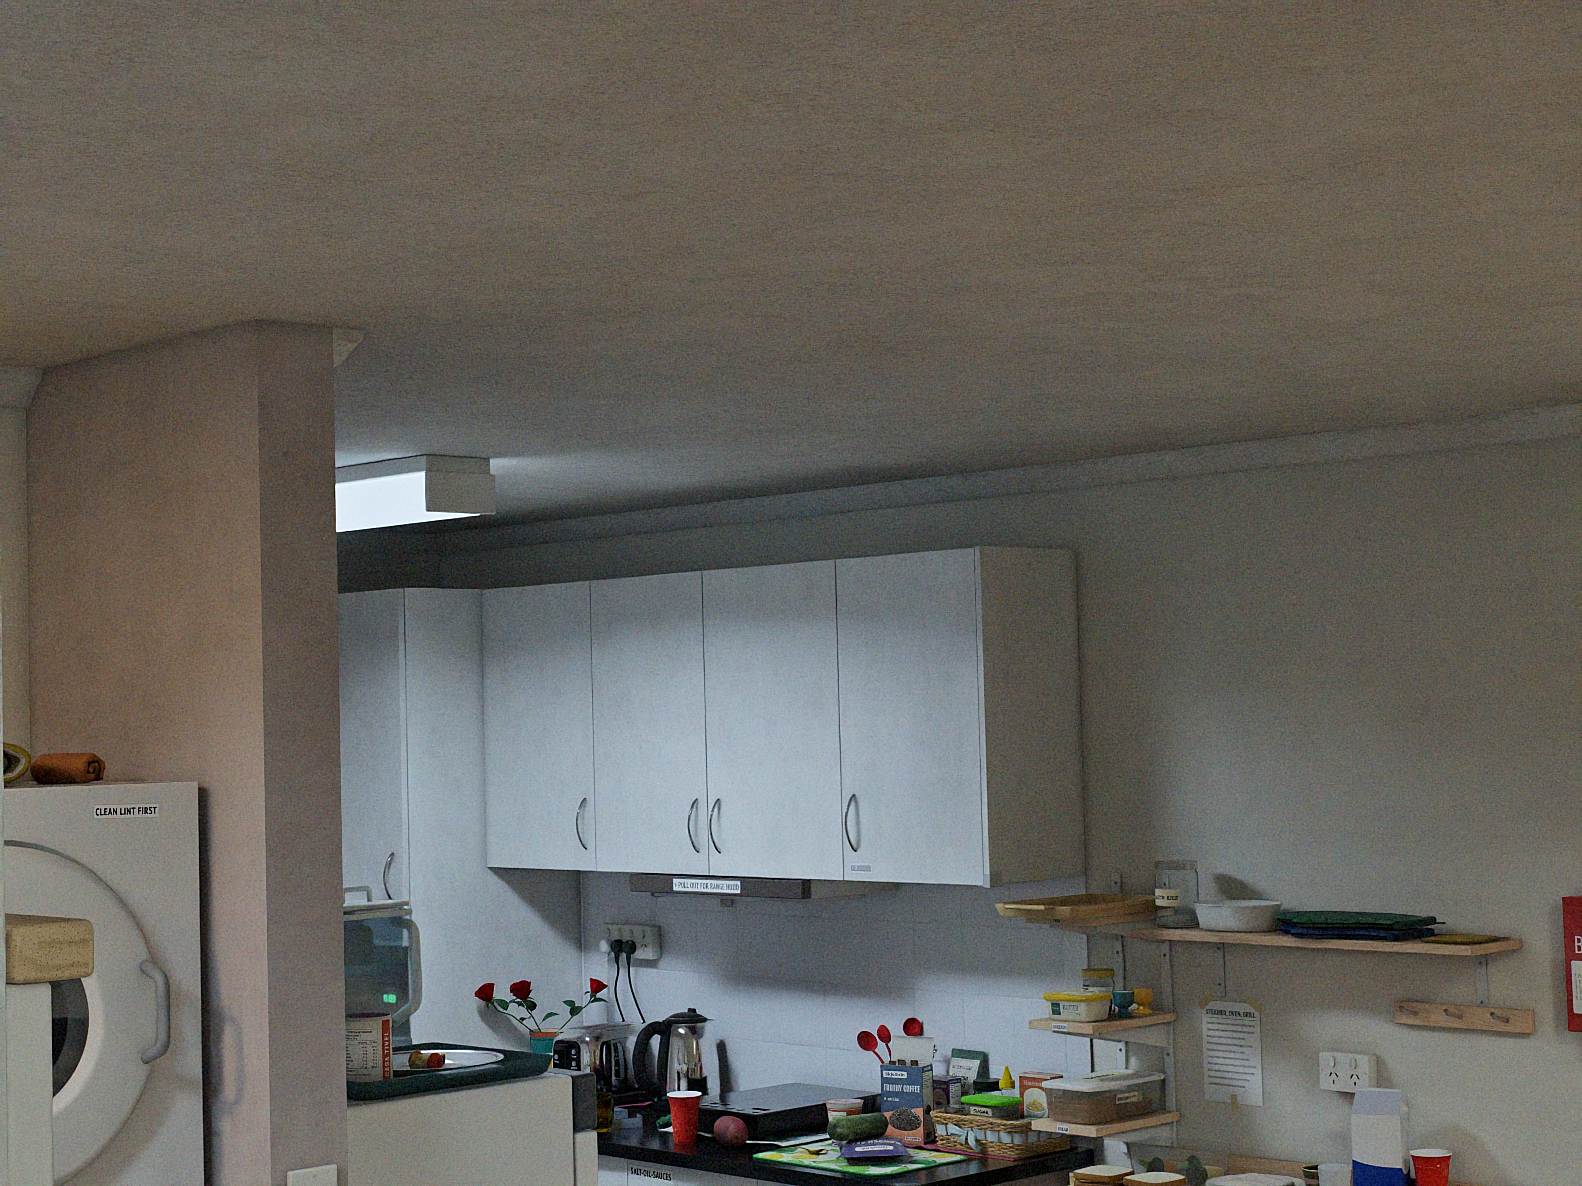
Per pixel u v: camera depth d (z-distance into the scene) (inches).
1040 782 222.14
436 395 169.28
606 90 88.86
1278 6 80.38
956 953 236.07
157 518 143.01
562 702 257.41
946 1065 236.78
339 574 284.01
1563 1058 193.07
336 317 136.25
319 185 103.15
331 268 121.75
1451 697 200.21
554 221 111.76
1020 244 120.10
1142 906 214.73
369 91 88.16
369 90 88.02
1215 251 123.25
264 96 88.48
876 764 226.51
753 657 237.82
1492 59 87.71
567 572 276.94
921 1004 239.08
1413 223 117.35
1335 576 207.89
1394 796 203.73
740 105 91.53
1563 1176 192.96
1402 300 139.72
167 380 142.44
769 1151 226.16
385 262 120.55
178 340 141.67
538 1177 152.19
